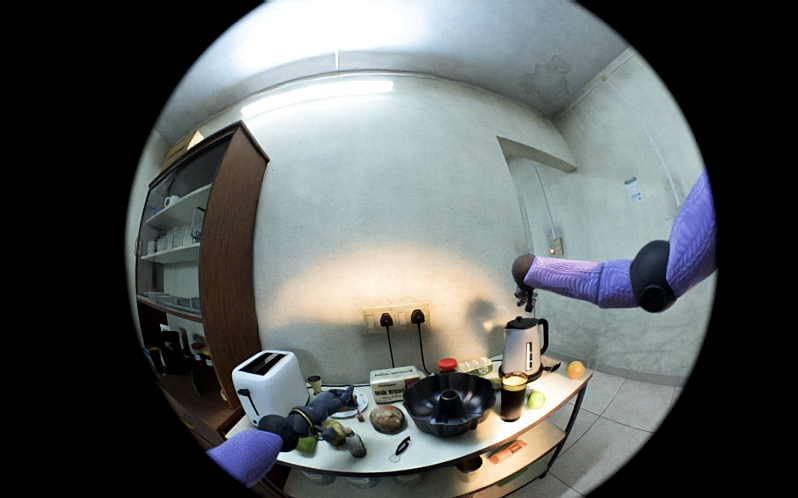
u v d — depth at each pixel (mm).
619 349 765
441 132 867
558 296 1635
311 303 602
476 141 913
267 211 605
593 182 1085
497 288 783
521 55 670
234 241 433
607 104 598
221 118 534
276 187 628
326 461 165
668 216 387
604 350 930
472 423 277
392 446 255
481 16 387
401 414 357
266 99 656
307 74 733
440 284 727
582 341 1223
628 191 740
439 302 715
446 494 184
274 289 570
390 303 672
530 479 222
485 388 418
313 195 666
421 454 228
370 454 220
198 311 241
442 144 850
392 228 721
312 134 703
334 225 670
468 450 224
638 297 100
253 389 216
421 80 944
